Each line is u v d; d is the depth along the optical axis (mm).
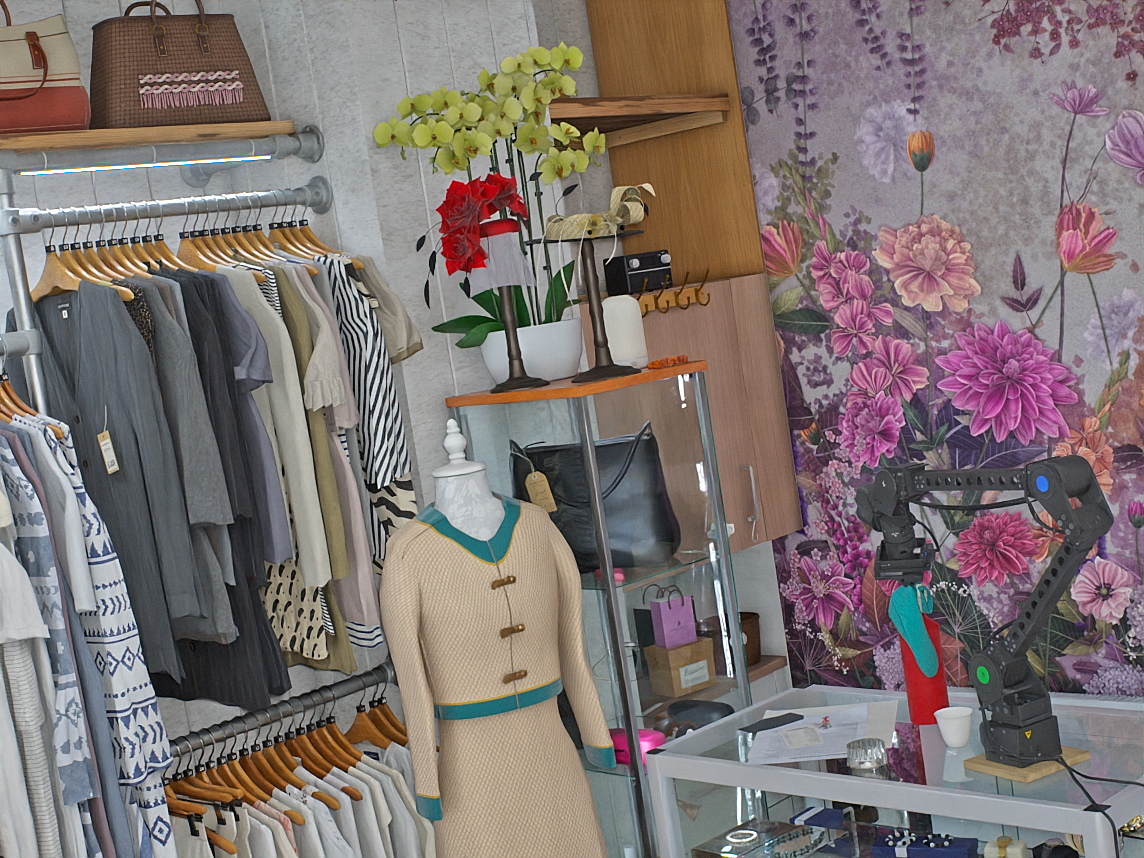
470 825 3178
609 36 4724
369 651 3787
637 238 4779
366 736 3637
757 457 4440
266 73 3694
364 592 3355
